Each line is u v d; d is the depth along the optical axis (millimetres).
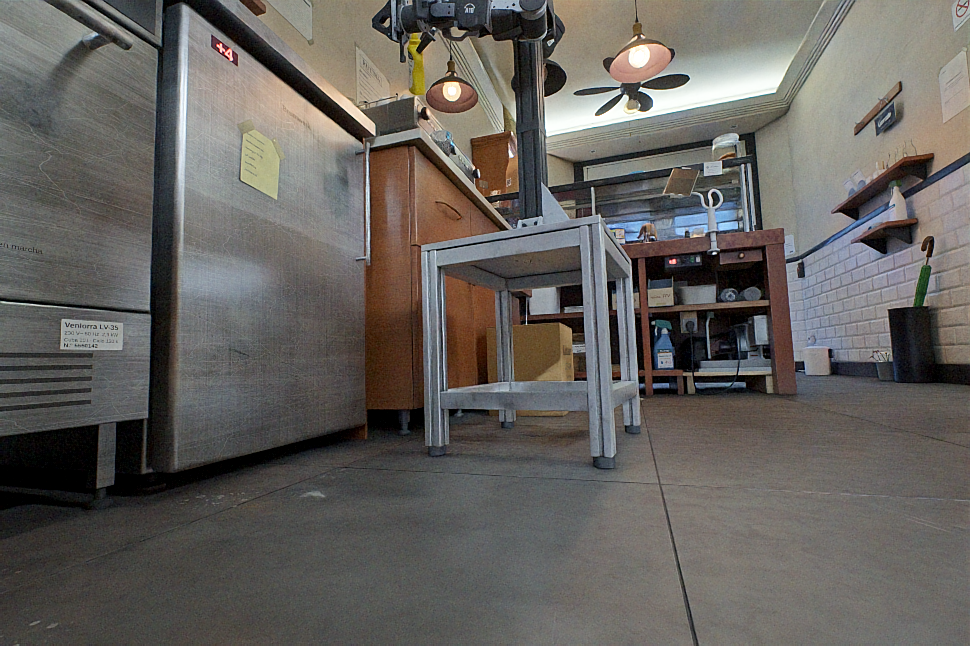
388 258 1289
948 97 2401
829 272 3931
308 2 1989
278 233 937
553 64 2751
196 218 758
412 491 702
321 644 321
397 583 407
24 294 551
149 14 715
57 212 588
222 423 784
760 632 319
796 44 4031
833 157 3735
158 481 774
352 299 1175
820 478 703
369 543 501
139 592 405
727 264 2358
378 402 1267
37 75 576
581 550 466
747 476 728
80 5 574
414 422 1542
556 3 3483
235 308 824
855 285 3497
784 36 3924
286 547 497
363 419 1192
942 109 2449
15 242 546
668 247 2349
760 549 454
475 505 624
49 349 572
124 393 653
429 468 852
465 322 1606
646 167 5441
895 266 2970
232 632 339
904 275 2877
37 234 567
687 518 547
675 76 4009
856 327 3520
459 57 3775
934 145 2532
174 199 733
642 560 438
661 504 603
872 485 658
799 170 4460
